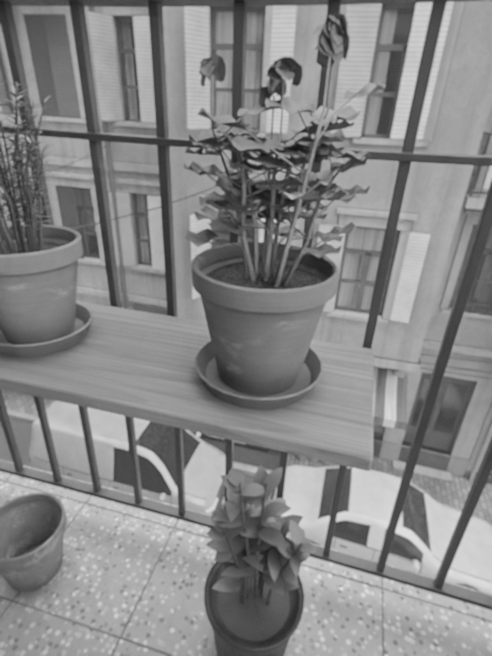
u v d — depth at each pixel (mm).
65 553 983
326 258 508
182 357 589
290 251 550
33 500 957
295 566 653
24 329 570
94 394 508
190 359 585
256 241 489
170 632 847
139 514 1079
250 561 700
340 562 880
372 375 567
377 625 873
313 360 564
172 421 486
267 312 421
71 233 608
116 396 506
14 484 1152
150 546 1004
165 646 825
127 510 1089
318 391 530
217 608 748
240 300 419
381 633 861
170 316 701
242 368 486
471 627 879
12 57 597
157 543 1012
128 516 1074
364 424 478
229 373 504
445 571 816
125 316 695
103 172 646
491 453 673
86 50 570
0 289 529
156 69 552
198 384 534
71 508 1089
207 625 860
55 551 894
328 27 338
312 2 488
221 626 717
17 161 557
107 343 616
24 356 575
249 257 481
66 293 579
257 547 695
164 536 1028
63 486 1028
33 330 573
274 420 478
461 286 571
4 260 501
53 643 825
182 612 879
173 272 687
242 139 440
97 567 957
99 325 664
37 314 561
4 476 1174
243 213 459
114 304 744
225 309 443
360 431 467
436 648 843
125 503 992
